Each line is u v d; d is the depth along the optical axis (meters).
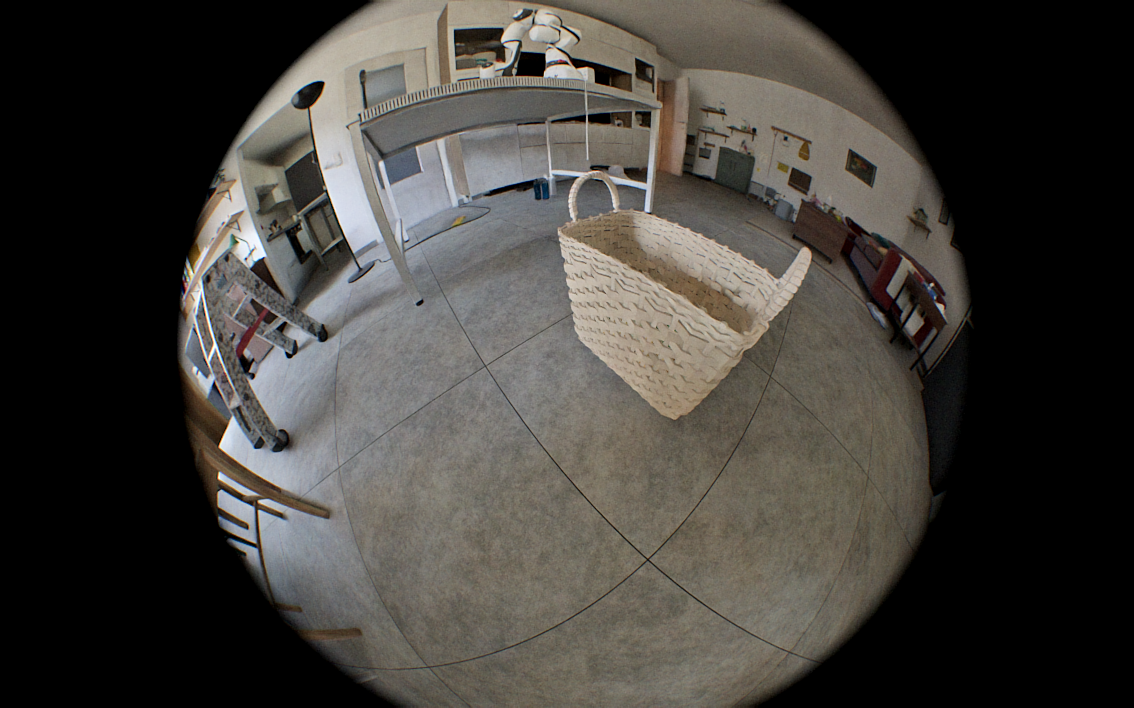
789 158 1.848
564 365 0.604
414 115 0.457
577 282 0.458
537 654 0.155
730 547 0.279
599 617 0.222
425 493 0.379
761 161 2.333
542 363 0.610
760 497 0.334
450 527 0.337
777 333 0.649
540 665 0.133
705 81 1.866
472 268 0.982
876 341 0.578
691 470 0.408
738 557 0.258
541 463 0.440
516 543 0.329
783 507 0.300
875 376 0.443
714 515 0.335
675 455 0.434
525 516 0.367
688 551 0.295
